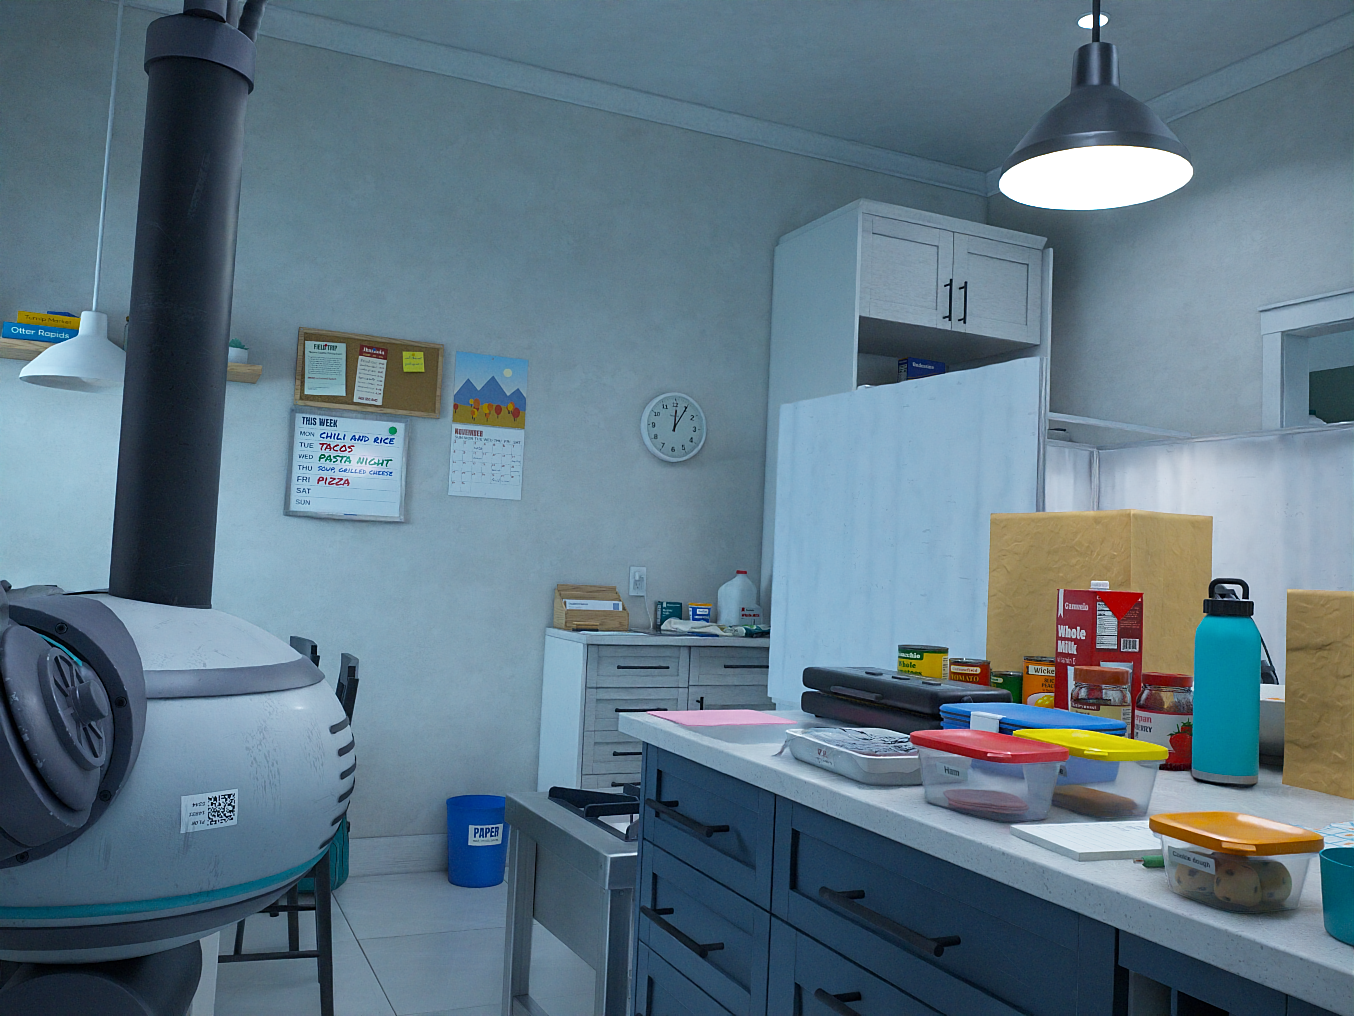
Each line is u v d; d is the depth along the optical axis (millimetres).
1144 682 1486
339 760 597
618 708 4003
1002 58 4102
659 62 4270
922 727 1577
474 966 3187
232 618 616
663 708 4054
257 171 3969
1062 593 1759
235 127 624
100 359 2823
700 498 4658
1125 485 4240
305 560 3994
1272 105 3964
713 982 1514
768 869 1403
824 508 3421
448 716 4188
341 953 3235
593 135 4513
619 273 4540
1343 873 750
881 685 1674
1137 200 1677
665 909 1633
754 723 1721
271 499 3952
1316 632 1361
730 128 4741
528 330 4371
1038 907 983
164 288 599
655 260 4609
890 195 5114
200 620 585
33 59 3682
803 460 3547
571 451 4428
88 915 497
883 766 1252
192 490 602
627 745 4041
